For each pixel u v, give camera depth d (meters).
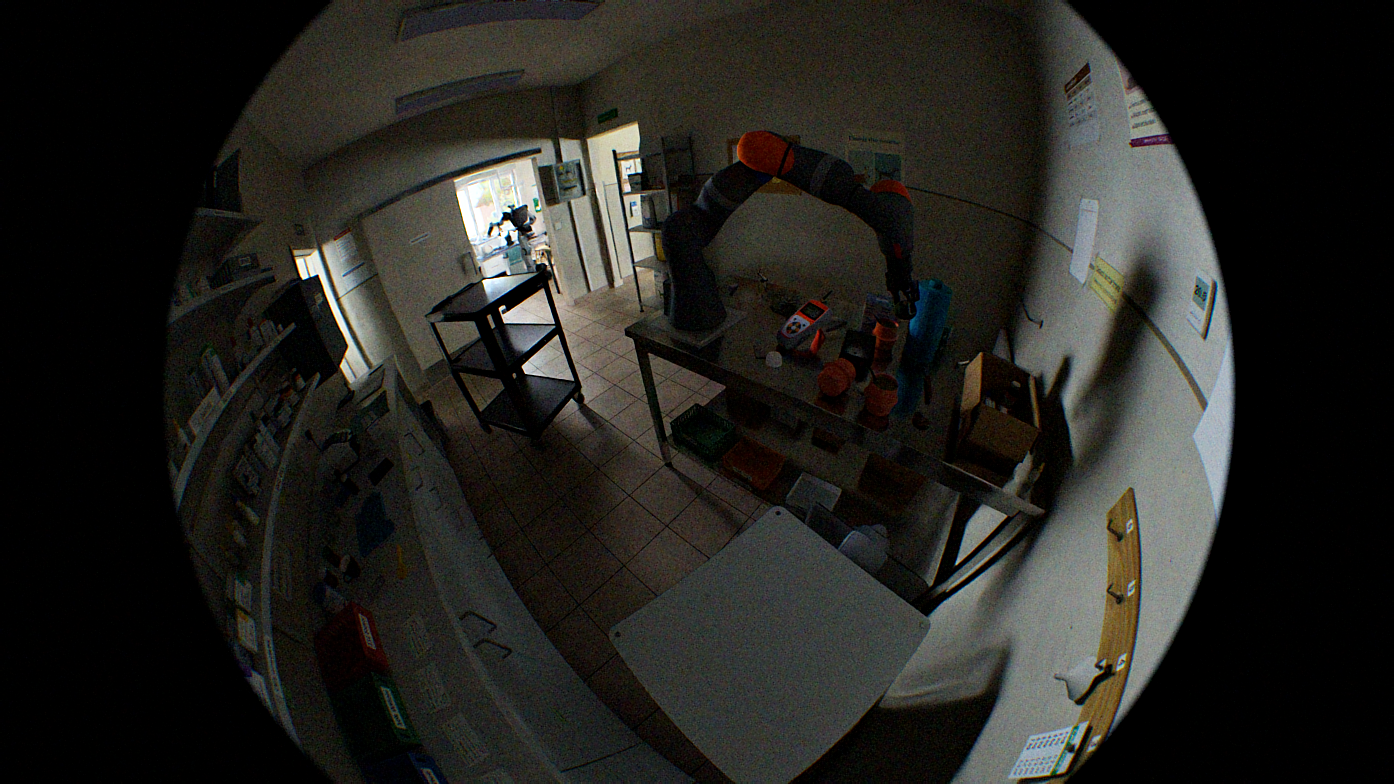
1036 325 0.953
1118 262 0.278
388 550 0.565
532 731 0.359
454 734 0.248
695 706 0.378
